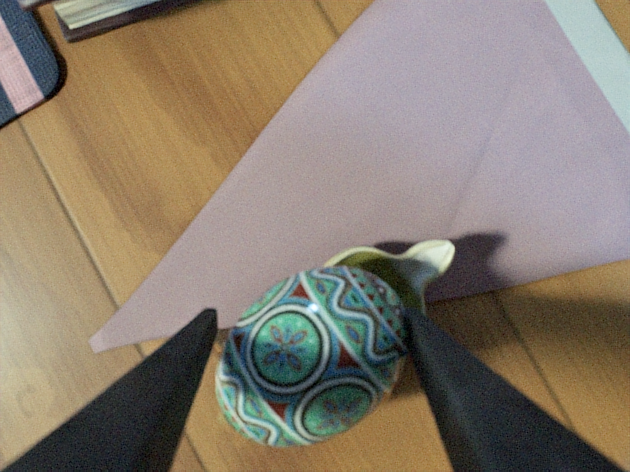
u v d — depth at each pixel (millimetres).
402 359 137
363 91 179
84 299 180
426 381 121
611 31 176
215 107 182
